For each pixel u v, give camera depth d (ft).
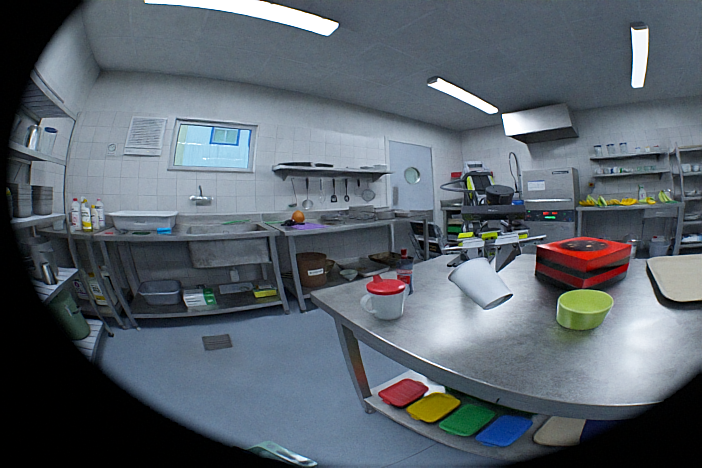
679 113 5.604
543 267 1.745
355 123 9.202
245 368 2.083
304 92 7.653
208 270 4.977
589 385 0.339
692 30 1.575
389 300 1.601
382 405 1.334
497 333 1.000
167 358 1.477
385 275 2.212
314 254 5.965
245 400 1.195
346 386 2.086
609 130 8.306
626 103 7.492
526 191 8.972
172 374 1.095
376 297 1.659
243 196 6.146
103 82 2.791
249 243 4.534
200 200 5.244
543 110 8.321
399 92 8.212
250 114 6.428
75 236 1.560
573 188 7.609
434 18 3.902
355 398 1.777
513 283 1.759
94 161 2.960
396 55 5.566
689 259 1.104
